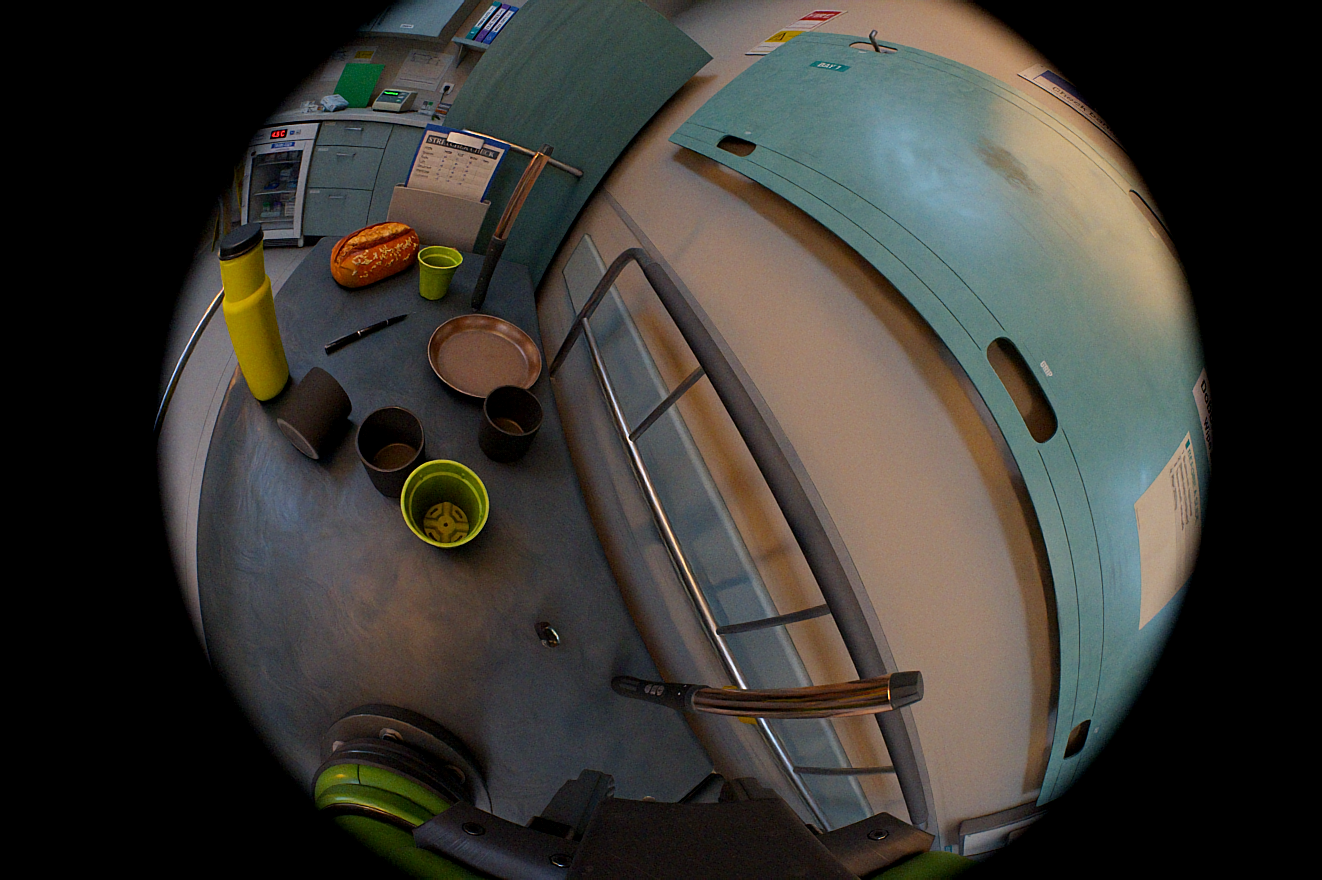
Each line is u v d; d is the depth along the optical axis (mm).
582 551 380
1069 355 113
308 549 124
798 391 377
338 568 146
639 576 609
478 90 239
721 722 451
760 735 385
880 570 297
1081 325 94
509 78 249
